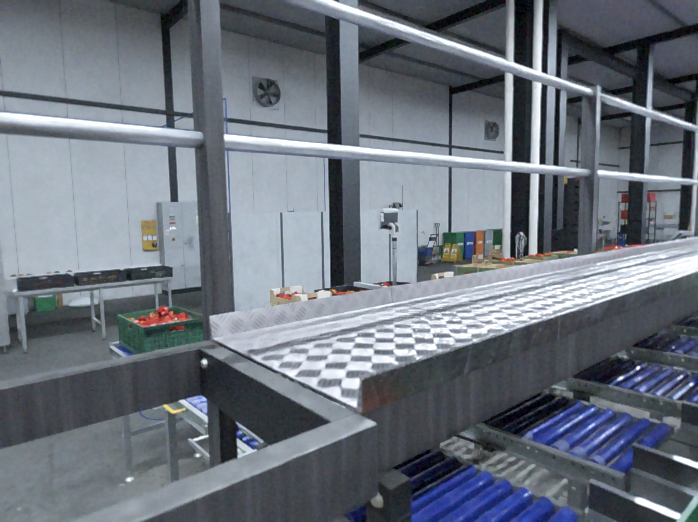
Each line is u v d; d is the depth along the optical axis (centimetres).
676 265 248.1
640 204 1191.1
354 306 149.0
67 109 897.1
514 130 892.9
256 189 1165.1
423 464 150.6
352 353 104.2
